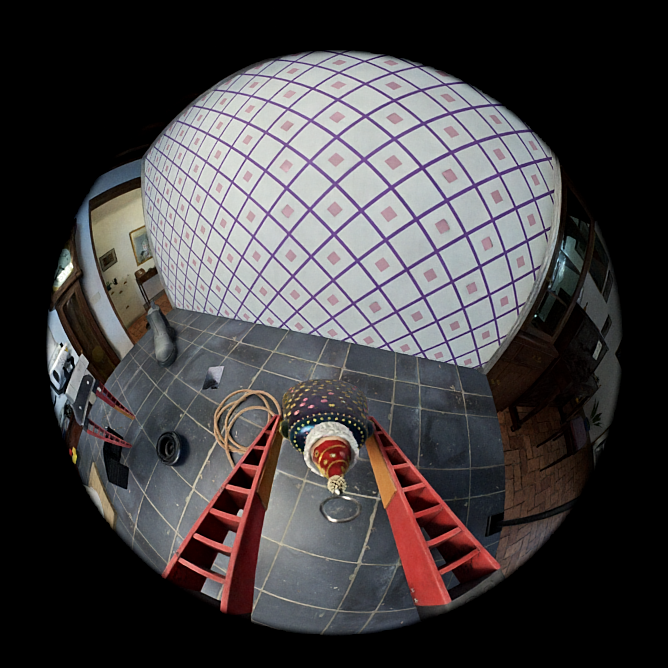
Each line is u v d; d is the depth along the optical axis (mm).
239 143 206
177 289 679
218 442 312
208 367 485
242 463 62
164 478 199
